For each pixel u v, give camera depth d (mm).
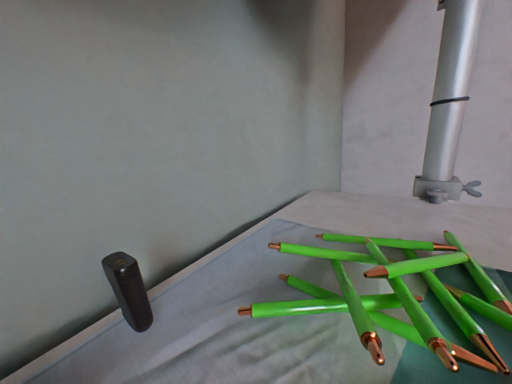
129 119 209
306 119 545
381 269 134
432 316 137
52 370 128
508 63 503
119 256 140
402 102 667
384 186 772
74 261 185
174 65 241
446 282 165
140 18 208
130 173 215
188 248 283
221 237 333
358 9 681
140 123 218
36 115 158
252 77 355
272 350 126
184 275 213
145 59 216
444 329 128
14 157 151
